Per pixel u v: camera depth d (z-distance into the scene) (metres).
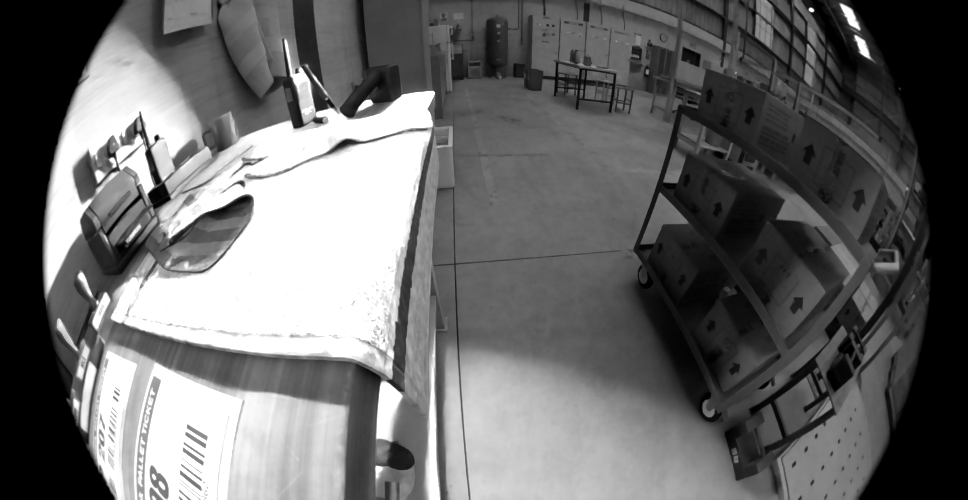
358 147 0.306
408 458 0.553
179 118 0.340
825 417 0.276
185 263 0.150
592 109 4.085
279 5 0.602
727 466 0.552
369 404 0.120
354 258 0.156
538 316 1.153
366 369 0.126
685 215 0.841
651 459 0.667
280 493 0.061
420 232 0.255
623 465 0.672
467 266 1.377
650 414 0.795
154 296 0.120
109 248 0.112
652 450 0.691
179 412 0.067
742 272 0.623
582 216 1.694
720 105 0.586
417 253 0.232
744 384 0.661
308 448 0.080
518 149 2.515
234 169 0.320
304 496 0.063
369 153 0.286
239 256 0.160
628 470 0.655
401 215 0.208
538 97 4.606
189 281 0.138
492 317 1.153
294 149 0.315
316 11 0.909
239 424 0.078
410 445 0.582
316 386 0.102
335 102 1.391
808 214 2.010
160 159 0.257
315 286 0.140
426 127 0.351
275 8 0.492
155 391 0.067
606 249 1.462
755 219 0.689
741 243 0.740
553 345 1.047
